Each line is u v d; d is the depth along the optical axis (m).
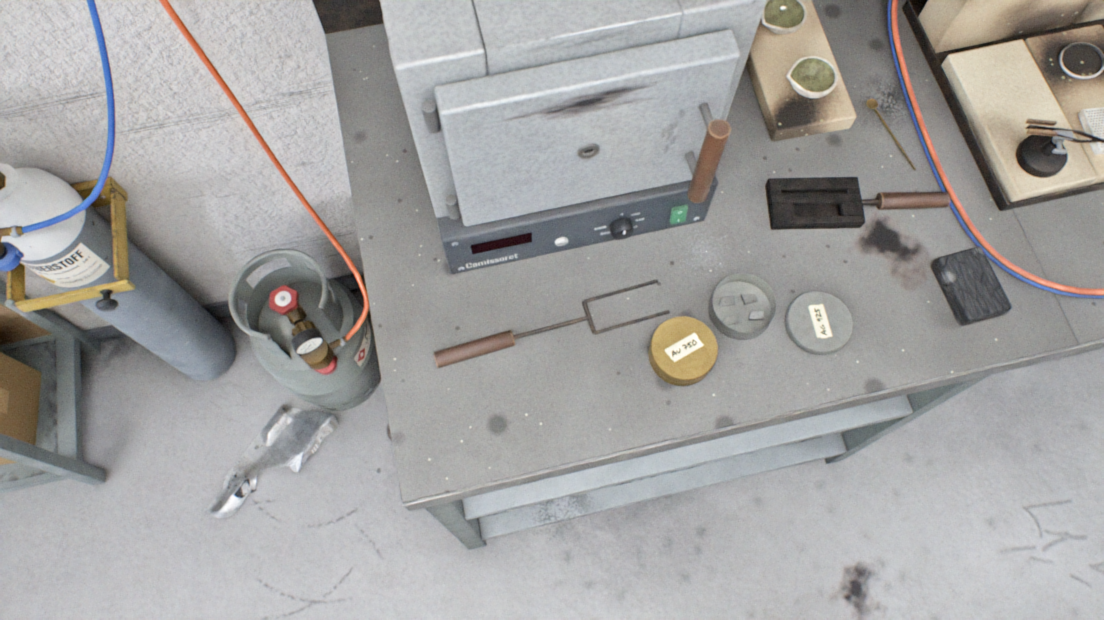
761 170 1.135
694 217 1.072
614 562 1.811
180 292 1.692
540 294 1.070
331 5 1.171
